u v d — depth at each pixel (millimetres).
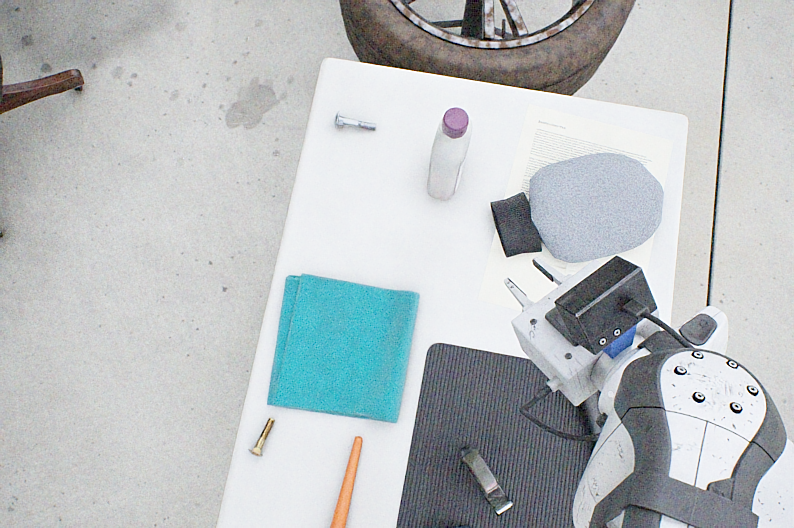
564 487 932
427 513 925
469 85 1074
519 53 1286
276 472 940
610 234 981
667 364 412
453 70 1288
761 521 450
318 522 925
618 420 424
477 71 1282
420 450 944
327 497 933
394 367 942
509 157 1046
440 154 881
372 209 1027
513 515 924
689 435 376
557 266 1006
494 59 1280
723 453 369
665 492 347
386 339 965
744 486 358
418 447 945
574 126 1057
